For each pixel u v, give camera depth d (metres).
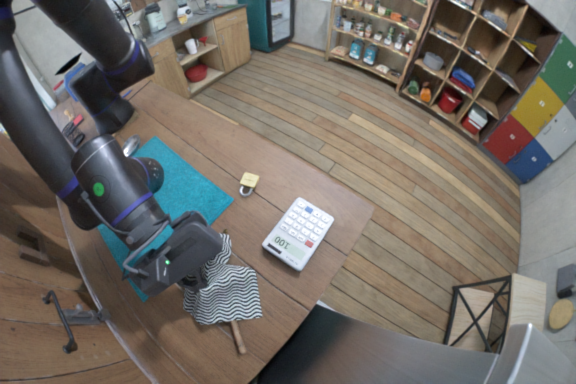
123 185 0.254
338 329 0.306
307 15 2.373
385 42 1.858
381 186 1.589
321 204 0.502
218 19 1.691
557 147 0.818
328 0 1.988
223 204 0.501
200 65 2.243
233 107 2.072
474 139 1.765
